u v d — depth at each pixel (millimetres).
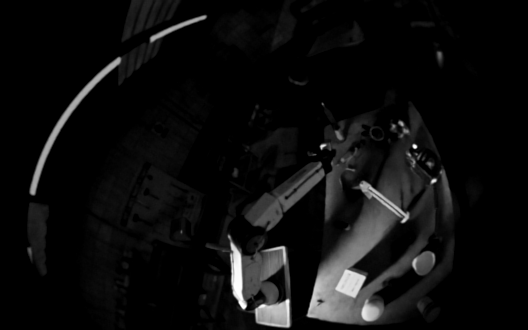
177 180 2243
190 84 2740
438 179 315
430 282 167
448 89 561
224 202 2835
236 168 2906
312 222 1595
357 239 558
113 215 1385
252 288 500
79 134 911
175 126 2393
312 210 1676
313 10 1562
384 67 1685
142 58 1469
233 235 444
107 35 493
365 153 734
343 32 971
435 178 311
